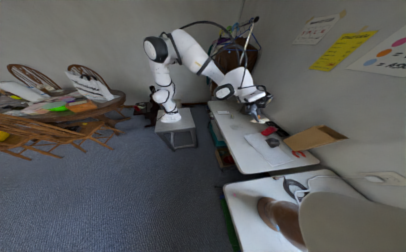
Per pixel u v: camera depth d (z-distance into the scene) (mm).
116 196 948
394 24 359
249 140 731
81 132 1106
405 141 368
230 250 710
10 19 1020
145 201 923
